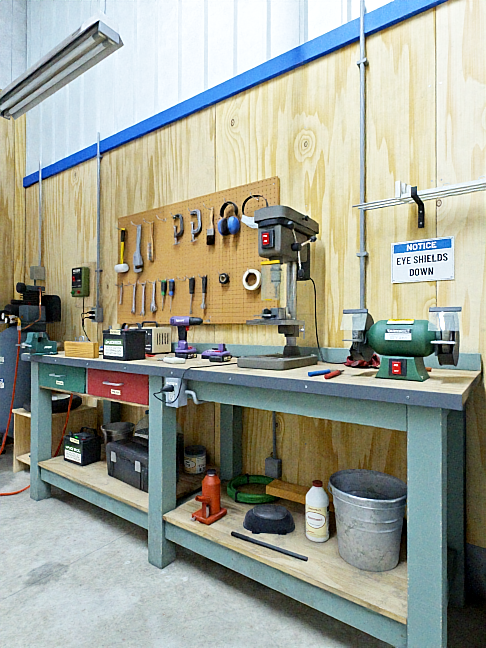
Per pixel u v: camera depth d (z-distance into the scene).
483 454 1.509
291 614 1.419
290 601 1.487
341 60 1.866
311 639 1.306
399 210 1.703
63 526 2.039
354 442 1.814
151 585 1.576
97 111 3.041
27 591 1.539
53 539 1.914
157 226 2.585
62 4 3.386
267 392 1.366
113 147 2.914
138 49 2.769
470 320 1.539
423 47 1.650
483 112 1.518
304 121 1.982
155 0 2.642
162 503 1.682
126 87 2.847
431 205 1.627
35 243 3.641
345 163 1.851
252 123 2.174
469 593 1.533
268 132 2.111
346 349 1.808
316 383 1.213
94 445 2.321
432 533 1.045
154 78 2.636
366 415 1.158
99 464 2.293
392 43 1.726
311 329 1.950
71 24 3.297
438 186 1.611
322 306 1.915
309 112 1.965
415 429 1.073
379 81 1.758
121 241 2.760
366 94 1.793
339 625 1.368
